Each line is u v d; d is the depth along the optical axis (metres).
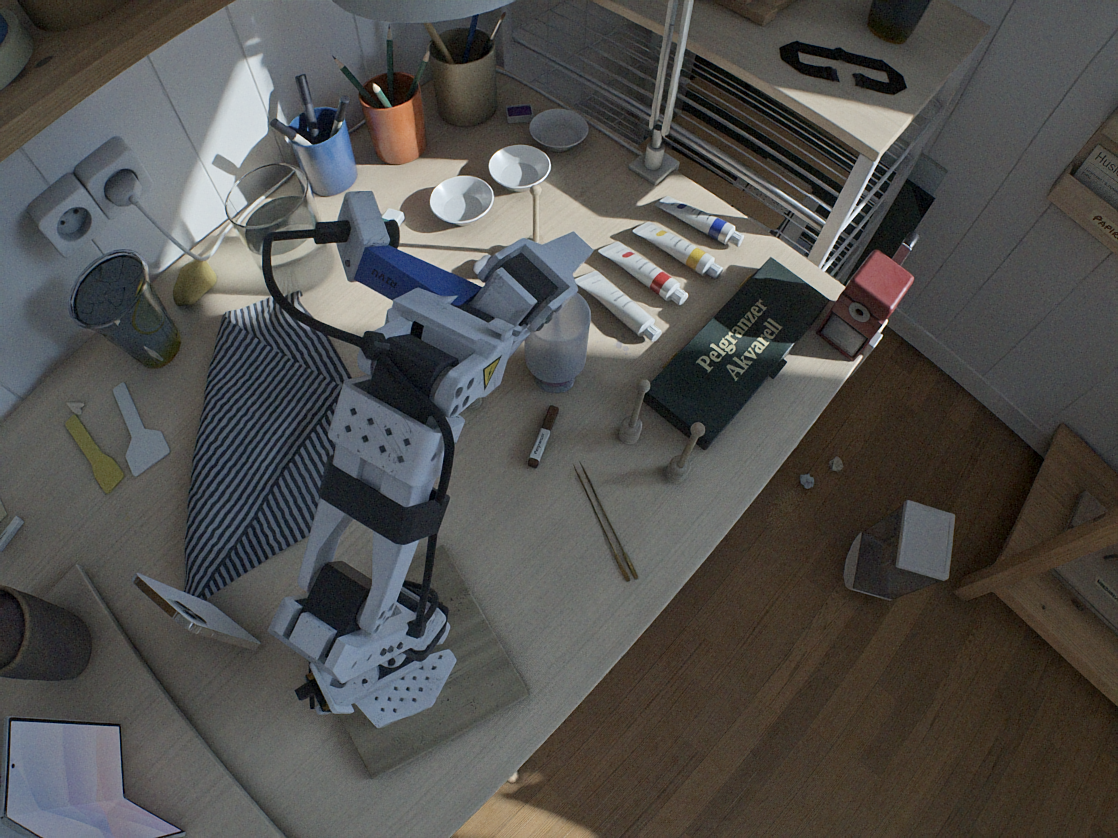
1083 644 1.108
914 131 1.168
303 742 0.545
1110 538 0.863
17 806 0.368
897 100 0.664
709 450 0.661
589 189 0.799
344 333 0.292
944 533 1.101
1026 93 0.930
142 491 0.639
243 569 0.607
